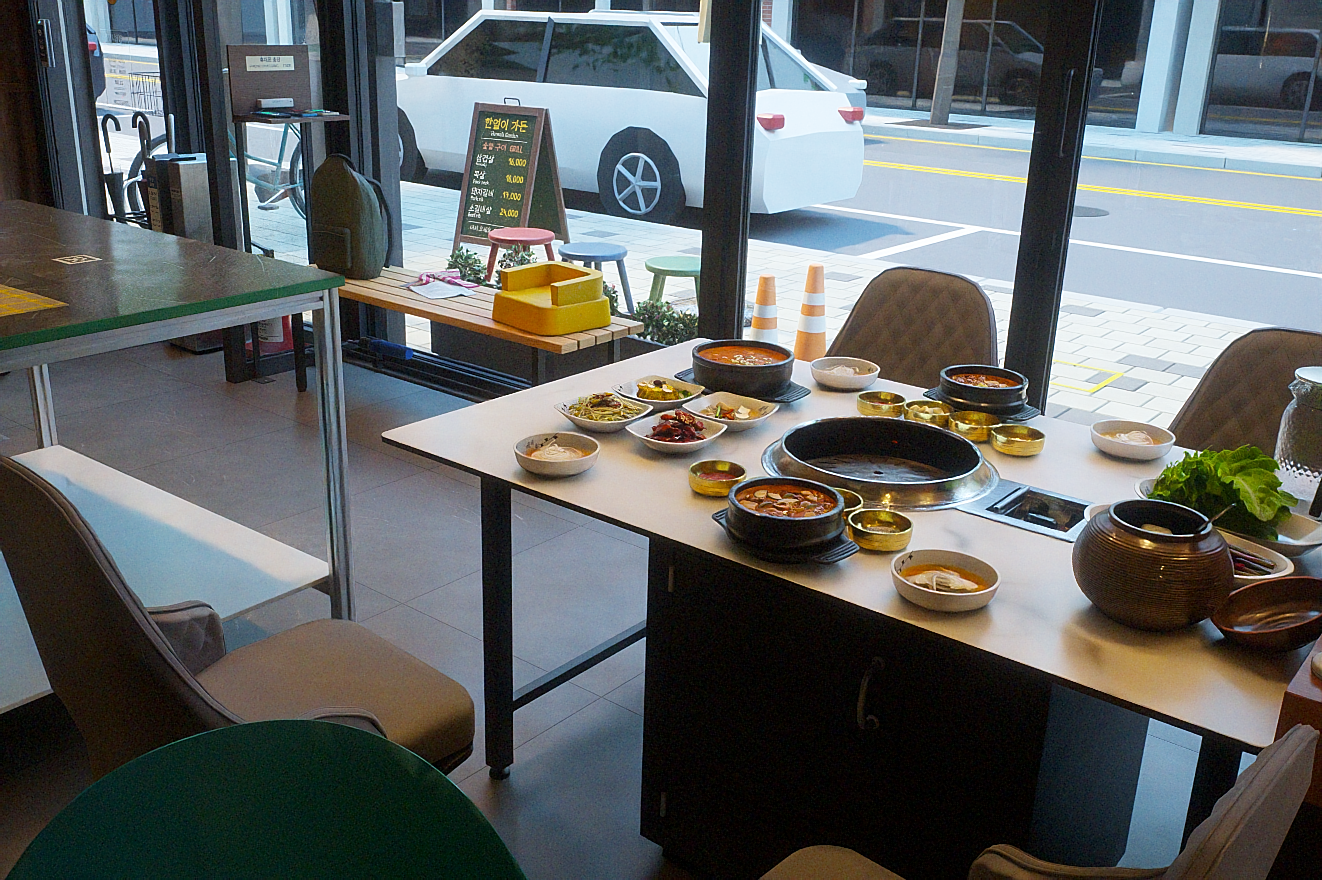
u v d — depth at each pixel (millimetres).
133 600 1380
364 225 4410
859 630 1764
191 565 2699
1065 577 1615
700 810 2059
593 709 2626
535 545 3409
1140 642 1453
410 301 4188
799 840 1942
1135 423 2129
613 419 2084
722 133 3701
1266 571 1578
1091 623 1494
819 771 1875
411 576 3202
